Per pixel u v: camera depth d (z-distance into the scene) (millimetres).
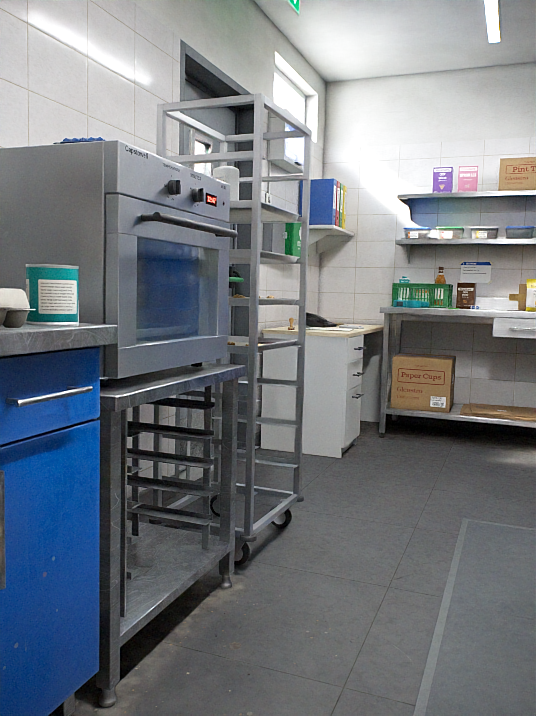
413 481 3393
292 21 3840
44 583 1224
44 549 1218
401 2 3553
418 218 4759
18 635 1166
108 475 1437
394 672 1666
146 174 1532
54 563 1248
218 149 3599
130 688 1569
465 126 4589
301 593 2090
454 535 2638
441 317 4682
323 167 4987
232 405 2043
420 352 4832
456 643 1811
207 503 2011
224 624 1883
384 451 4030
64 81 2168
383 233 4861
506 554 2452
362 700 1547
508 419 4147
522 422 4081
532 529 2725
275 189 4063
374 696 1564
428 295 4539
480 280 4635
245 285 3866
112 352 1469
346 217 4953
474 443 4321
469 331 4692
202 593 2072
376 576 2232
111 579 1461
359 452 3987
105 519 1450
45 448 1204
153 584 1777
